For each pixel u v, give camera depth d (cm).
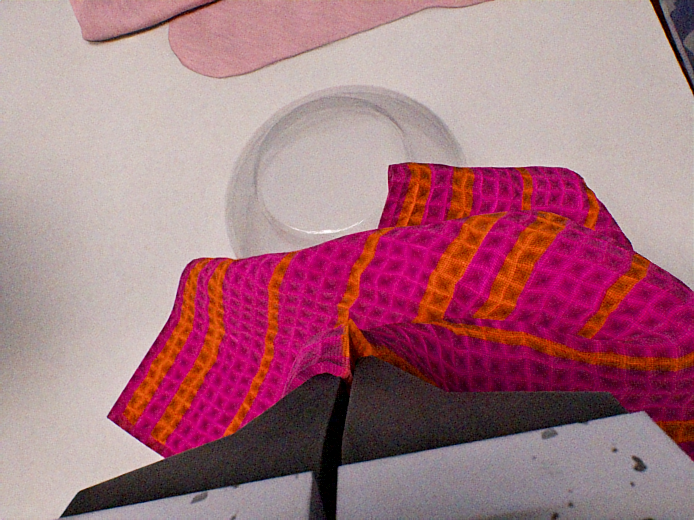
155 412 22.7
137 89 29.9
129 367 24.0
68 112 30.5
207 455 7.4
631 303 14.7
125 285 25.5
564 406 6.4
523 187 19.4
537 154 23.2
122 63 30.9
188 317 23.5
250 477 6.5
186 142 27.8
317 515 5.7
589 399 6.4
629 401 14.6
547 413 6.4
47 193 28.7
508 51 25.3
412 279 17.0
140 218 26.7
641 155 22.1
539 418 6.3
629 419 5.6
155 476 7.0
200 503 5.9
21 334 25.9
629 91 23.2
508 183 19.2
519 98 24.3
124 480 7.1
